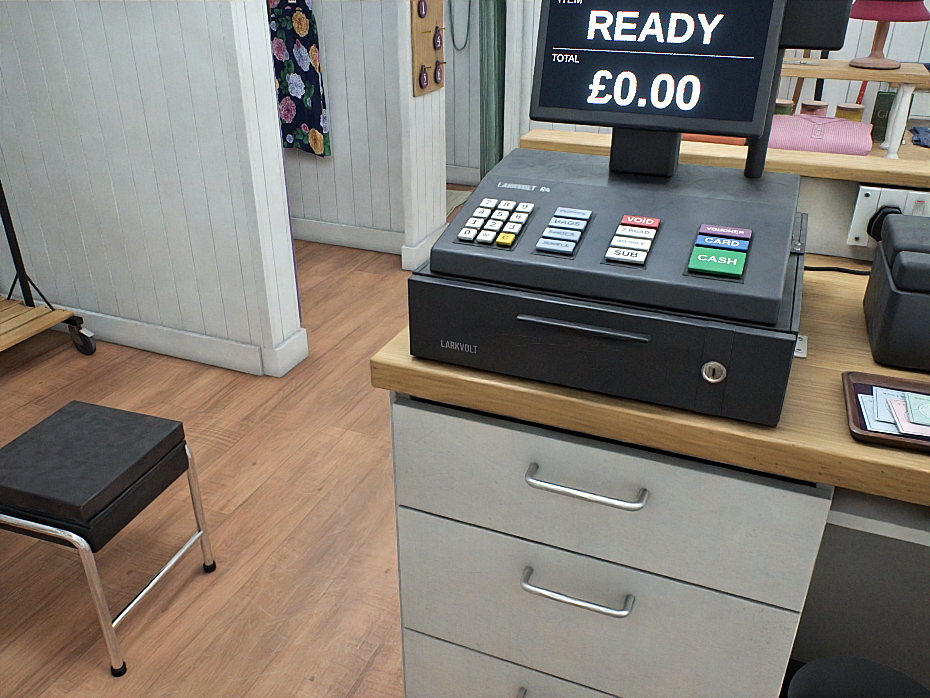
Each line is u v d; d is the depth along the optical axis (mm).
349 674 1650
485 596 1046
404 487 1017
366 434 2454
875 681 1319
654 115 904
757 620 895
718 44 864
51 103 2632
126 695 1603
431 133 3598
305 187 3921
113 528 1556
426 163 3606
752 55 854
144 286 2831
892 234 940
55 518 1510
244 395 2664
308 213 3982
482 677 1118
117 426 1698
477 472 959
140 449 1621
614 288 811
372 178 3754
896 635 1471
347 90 3607
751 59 855
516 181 974
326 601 1832
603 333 804
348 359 2894
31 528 1510
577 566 963
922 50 3809
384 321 3184
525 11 4435
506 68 4443
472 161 4901
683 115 892
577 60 922
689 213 883
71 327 2876
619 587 952
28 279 2867
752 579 874
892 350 897
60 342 3015
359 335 3071
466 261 865
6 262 3064
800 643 1562
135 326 2917
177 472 1728
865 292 1044
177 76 2391
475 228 891
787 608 880
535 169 1004
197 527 1861
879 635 1485
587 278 819
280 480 2244
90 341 2876
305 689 1616
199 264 2685
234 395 2664
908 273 858
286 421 2520
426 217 3711
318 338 3047
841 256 1231
